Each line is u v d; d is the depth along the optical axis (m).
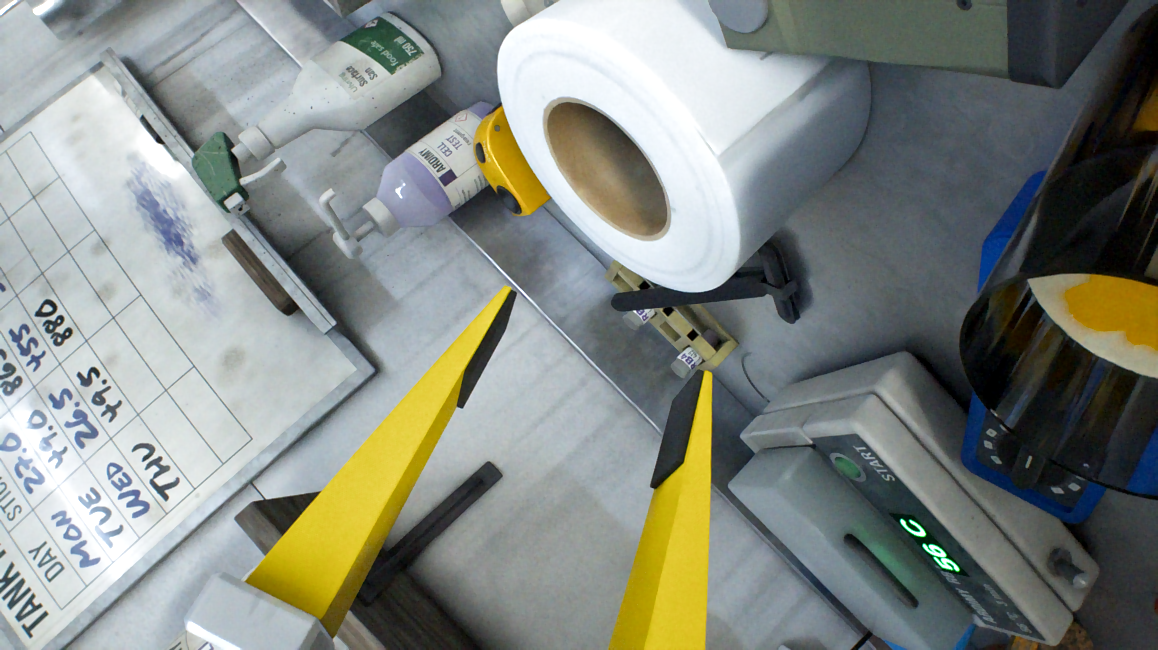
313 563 0.104
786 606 0.598
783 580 0.604
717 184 0.214
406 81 0.565
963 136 0.228
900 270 0.314
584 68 0.222
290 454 0.575
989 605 0.339
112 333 0.565
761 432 0.444
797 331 0.445
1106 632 0.374
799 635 0.591
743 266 0.439
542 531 0.588
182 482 0.540
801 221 0.352
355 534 0.110
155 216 0.600
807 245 0.363
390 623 0.411
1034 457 0.250
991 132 0.216
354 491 0.116
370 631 0.370
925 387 0.336
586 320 0.634
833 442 0.357
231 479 0.548
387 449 0.124
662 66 0.199
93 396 0.547
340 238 0.534
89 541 0.512
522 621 0.564
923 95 0.229
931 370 0.349
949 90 0.218
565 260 0.647
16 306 0.556
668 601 0.119
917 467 0.323
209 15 0.690
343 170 0.656
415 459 0.129
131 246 0.589
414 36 0.560
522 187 0.474
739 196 0.217
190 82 0.661
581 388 0.629
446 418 0.150
